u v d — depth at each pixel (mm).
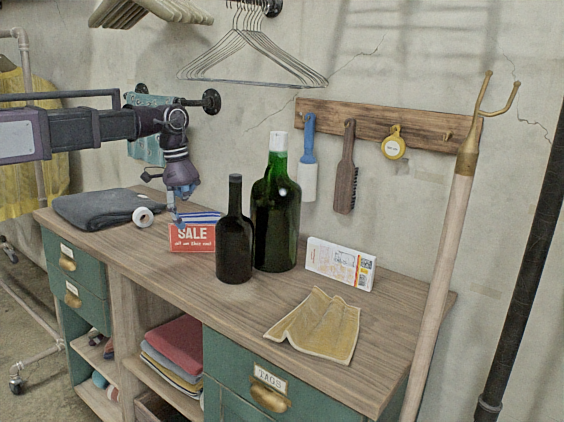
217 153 1305
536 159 748
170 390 1118
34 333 1980
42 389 1640
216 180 1336
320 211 1100
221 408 884
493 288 851
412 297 882
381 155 952
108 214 1189
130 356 1243
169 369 1104
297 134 1092
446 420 990
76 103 1823
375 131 927
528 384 843
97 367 1369
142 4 1091
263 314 814
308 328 761
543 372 818
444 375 968
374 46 903
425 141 858
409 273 972
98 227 1174
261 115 1156
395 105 903
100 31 1577
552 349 798
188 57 1292
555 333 789
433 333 592
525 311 532
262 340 737
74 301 1246
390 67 891
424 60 840
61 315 1442
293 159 1119
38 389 1639
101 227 1190
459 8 774
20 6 1992
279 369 729
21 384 1597
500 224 815
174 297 877
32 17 1930
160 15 1054
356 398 616
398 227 965
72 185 2030
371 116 925
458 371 942
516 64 734
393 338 747
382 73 905
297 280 944
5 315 2107
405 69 870
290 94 1077
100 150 1774
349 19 925
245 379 799
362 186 1003
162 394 1107
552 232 495
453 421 978
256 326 776
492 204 817
